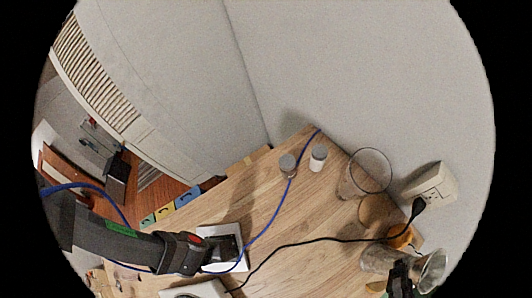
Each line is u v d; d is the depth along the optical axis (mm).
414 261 54
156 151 859
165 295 134
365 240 189
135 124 641
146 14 246
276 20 271
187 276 129
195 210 355
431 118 100
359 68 187
